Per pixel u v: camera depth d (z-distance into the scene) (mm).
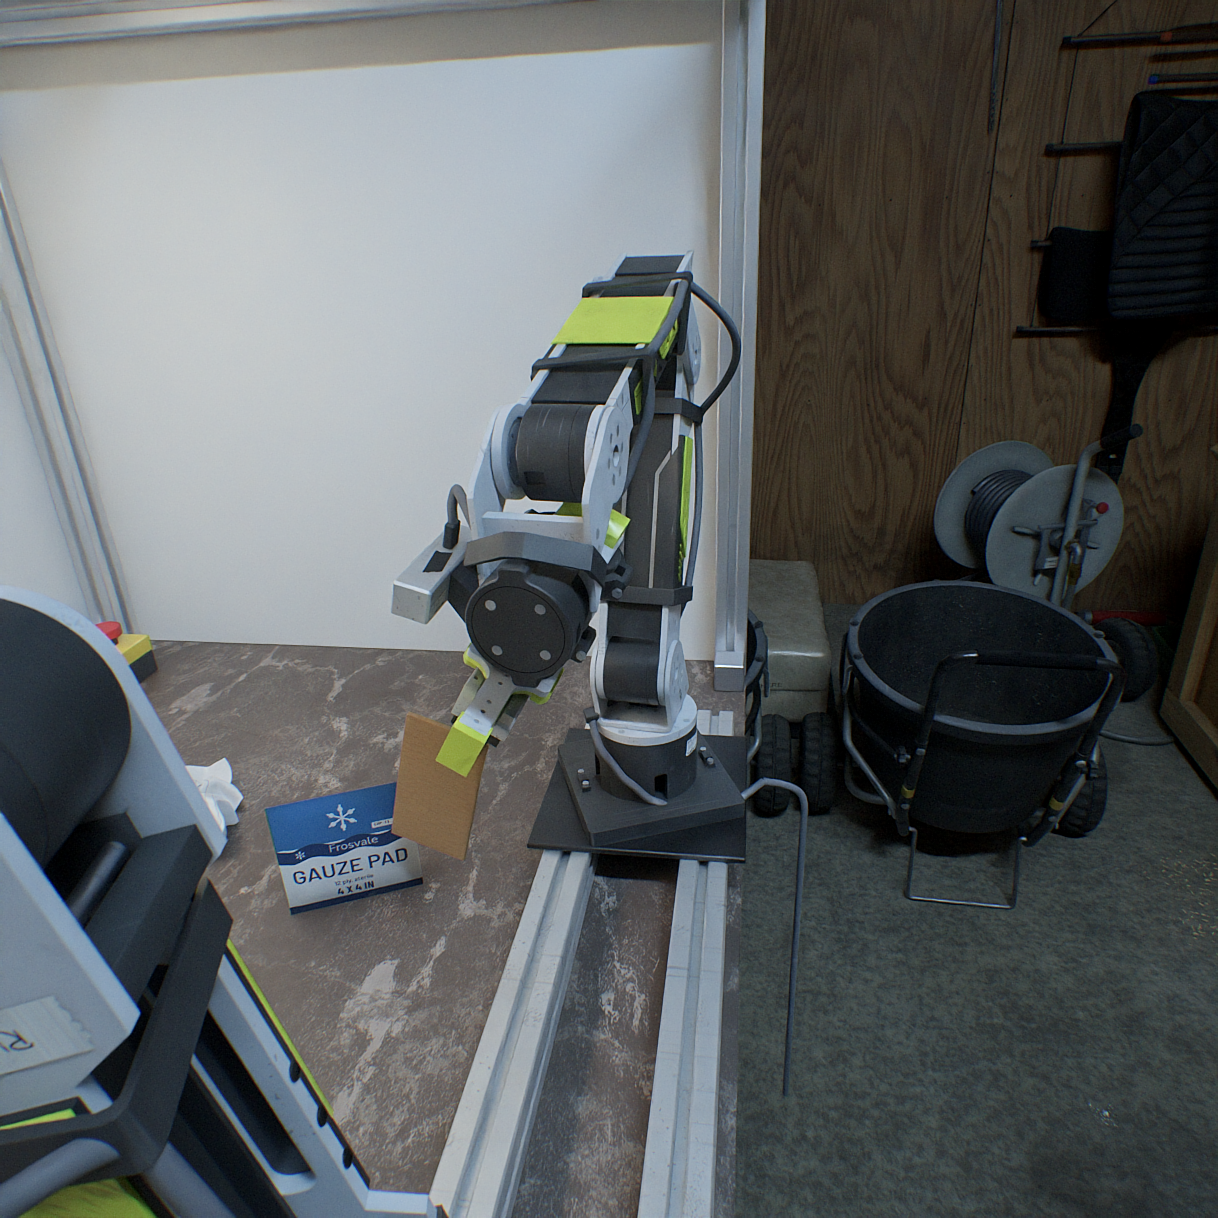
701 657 1130
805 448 3195
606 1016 630
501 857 793
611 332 570
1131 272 2550
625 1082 581
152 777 203
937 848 2094
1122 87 2594
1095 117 2636
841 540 3317
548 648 462
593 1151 539
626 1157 534
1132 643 2561
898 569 3327
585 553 454
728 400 949
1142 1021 1632
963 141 2718
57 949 157
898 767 1880
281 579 1177
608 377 528
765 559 3400
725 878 700
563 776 826
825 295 2968
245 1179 260
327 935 713
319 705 1061
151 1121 172
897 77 2677
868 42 2652
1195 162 2424
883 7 2610
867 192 2819
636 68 866
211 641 1237
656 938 697
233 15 865
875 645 2071
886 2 2604
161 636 1247
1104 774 2003
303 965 684
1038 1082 1526
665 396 686
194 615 1223
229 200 979
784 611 2696
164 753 203
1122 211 2506
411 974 672
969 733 1664
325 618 1192
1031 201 2754
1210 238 2465
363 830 722
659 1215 464
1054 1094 1504
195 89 936
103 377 1092
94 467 1148
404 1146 546
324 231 977
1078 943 1809
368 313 1008
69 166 990
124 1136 166
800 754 2307
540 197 929
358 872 737
